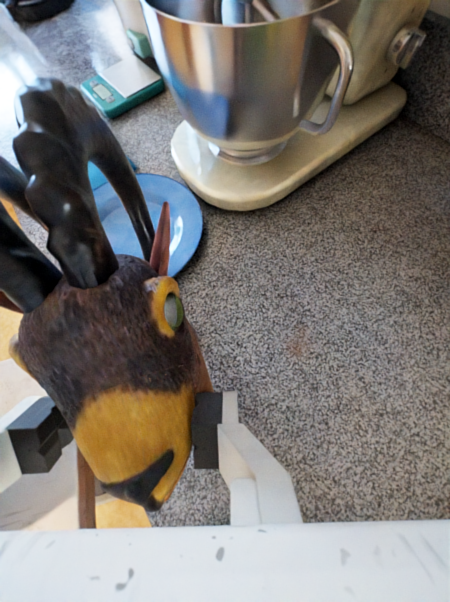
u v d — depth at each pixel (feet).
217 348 0.911
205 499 0.750
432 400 0.801
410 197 1.088
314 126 0.776
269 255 1.035
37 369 0.206
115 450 0.200
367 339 0.884
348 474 0.747
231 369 0.881
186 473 0.778
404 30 0.906
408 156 1.172
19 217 1.211
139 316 0.217
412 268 0.968
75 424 0.212
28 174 0.181
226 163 1.081
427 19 1.008
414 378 0.828
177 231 1.076
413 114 1.233
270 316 0.940
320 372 0.856
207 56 0.617
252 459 0.190
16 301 0.198
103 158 0.285
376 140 1.223
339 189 1.131
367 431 0.783
